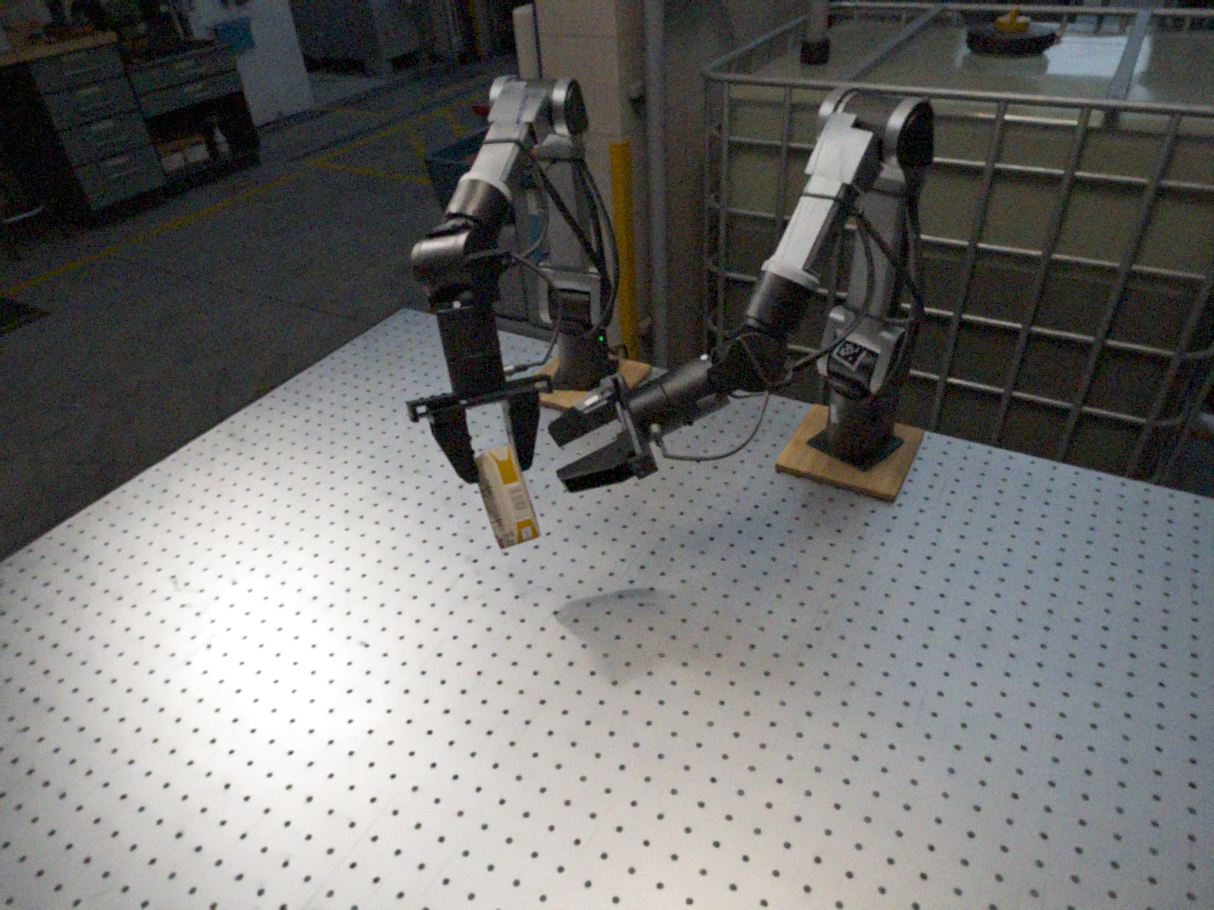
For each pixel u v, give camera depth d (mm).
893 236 860
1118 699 749
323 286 3749
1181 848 639
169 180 4822
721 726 748
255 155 5304
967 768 702
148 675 832
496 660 823
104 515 1044
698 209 2336
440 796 708
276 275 3878
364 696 797
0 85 4193
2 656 863
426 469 1085
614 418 874
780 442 1091
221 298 3704
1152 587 854
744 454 1074
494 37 7755
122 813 711
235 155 5166
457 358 812
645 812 686
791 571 900
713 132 1946
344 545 974
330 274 3854
